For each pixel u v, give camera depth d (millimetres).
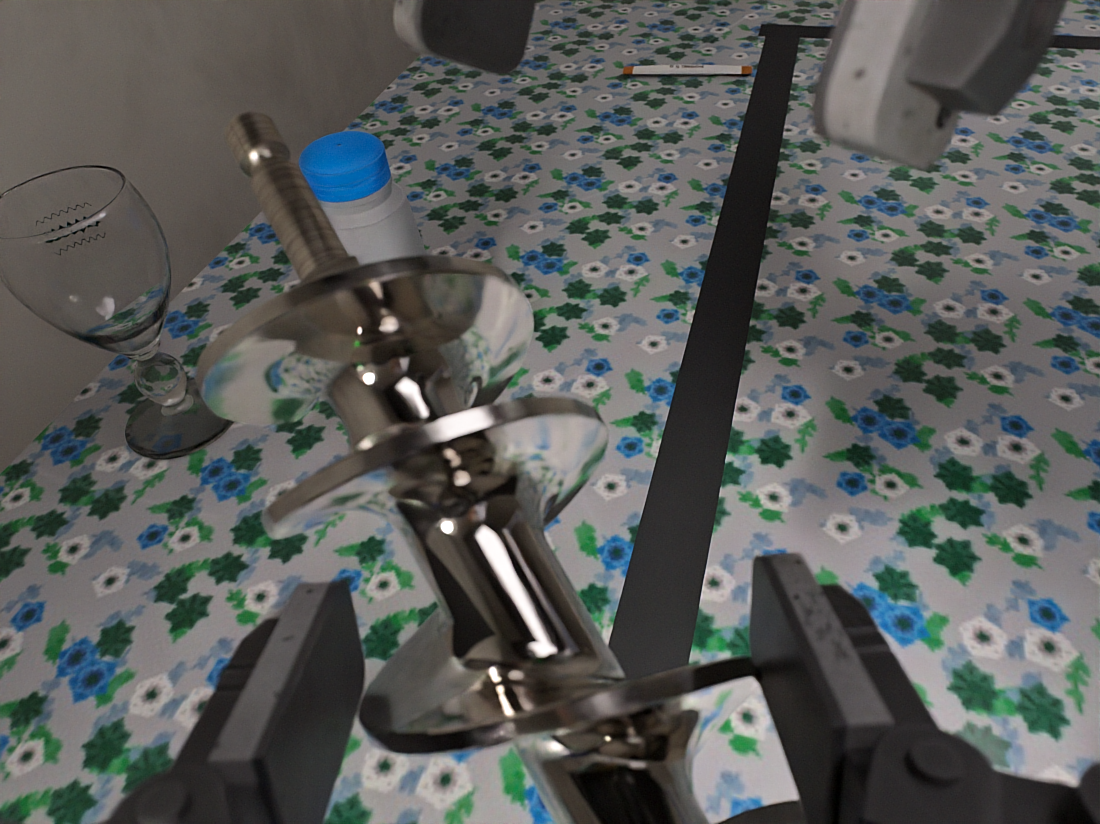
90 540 327
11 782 256
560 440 121
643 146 538
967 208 454
